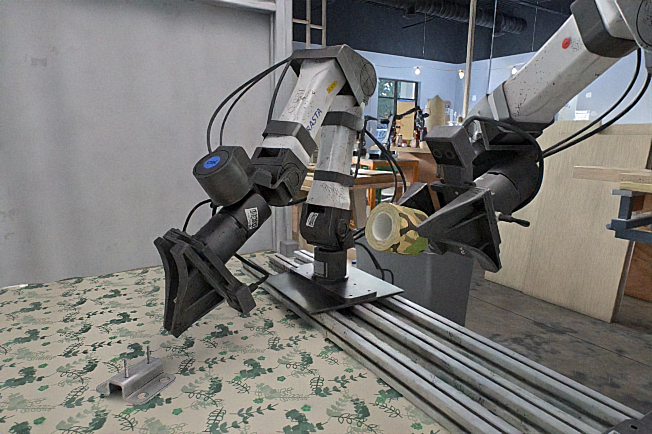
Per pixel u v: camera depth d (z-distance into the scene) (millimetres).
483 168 564
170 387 534
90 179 905
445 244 546
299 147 635
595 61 412
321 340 660
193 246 516
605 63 416
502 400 479
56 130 865
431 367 571
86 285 882
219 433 453
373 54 12067
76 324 704
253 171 583
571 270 2710
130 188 959
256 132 1097
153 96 947
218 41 1005
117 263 964
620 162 2517
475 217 449
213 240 552
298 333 683
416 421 477
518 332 2382
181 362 592
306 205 757
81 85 871
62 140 872
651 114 9550
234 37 1018
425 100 13417
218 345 641
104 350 622
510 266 3089
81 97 873
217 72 1017
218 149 567
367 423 472
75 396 513
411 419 480
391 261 1824
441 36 13321
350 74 696
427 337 609
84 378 551
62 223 901
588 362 2075
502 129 512
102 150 913
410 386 507
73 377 553
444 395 474
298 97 665
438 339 651
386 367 544
